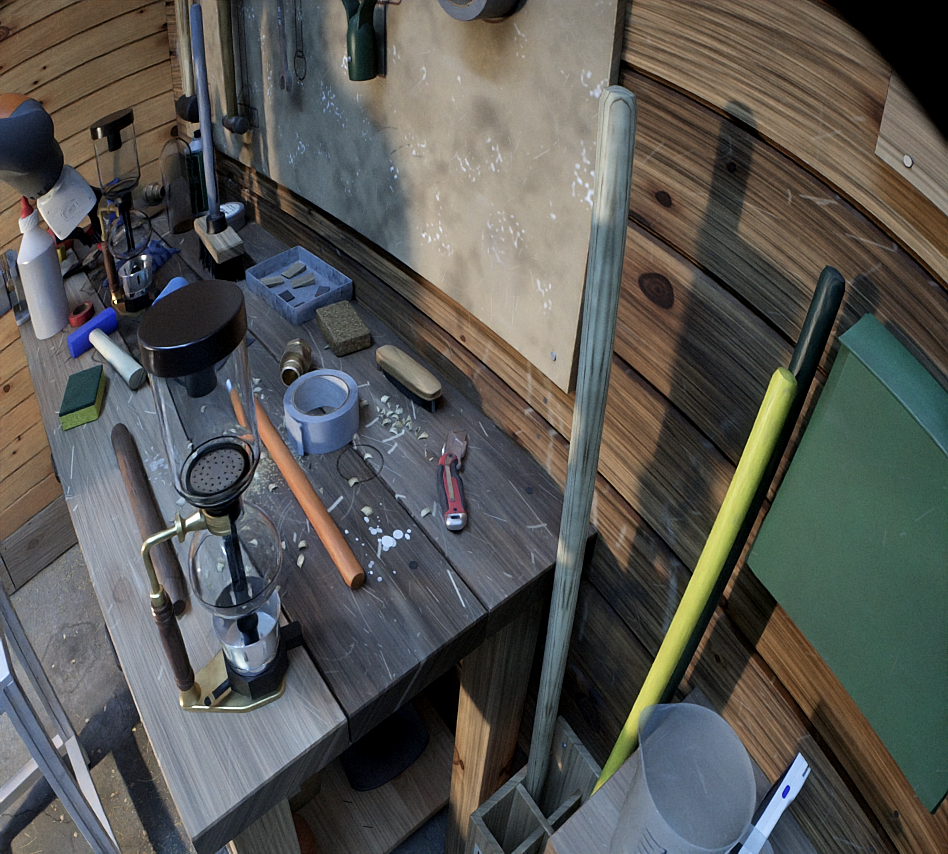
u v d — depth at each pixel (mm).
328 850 1373
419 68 649
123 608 761
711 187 456
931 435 306
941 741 398
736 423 568
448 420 918
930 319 327
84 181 899
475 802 1314
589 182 555
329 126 864
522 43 512
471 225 736
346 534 812
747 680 698
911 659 403
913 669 404
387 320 1035
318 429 851
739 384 543
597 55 454
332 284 1105
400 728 1490
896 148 266
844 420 375
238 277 1124
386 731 1487
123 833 1616
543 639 1054
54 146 786
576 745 1068
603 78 465
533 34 494
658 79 436
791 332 462
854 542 416
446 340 927
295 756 676
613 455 746
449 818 1483
